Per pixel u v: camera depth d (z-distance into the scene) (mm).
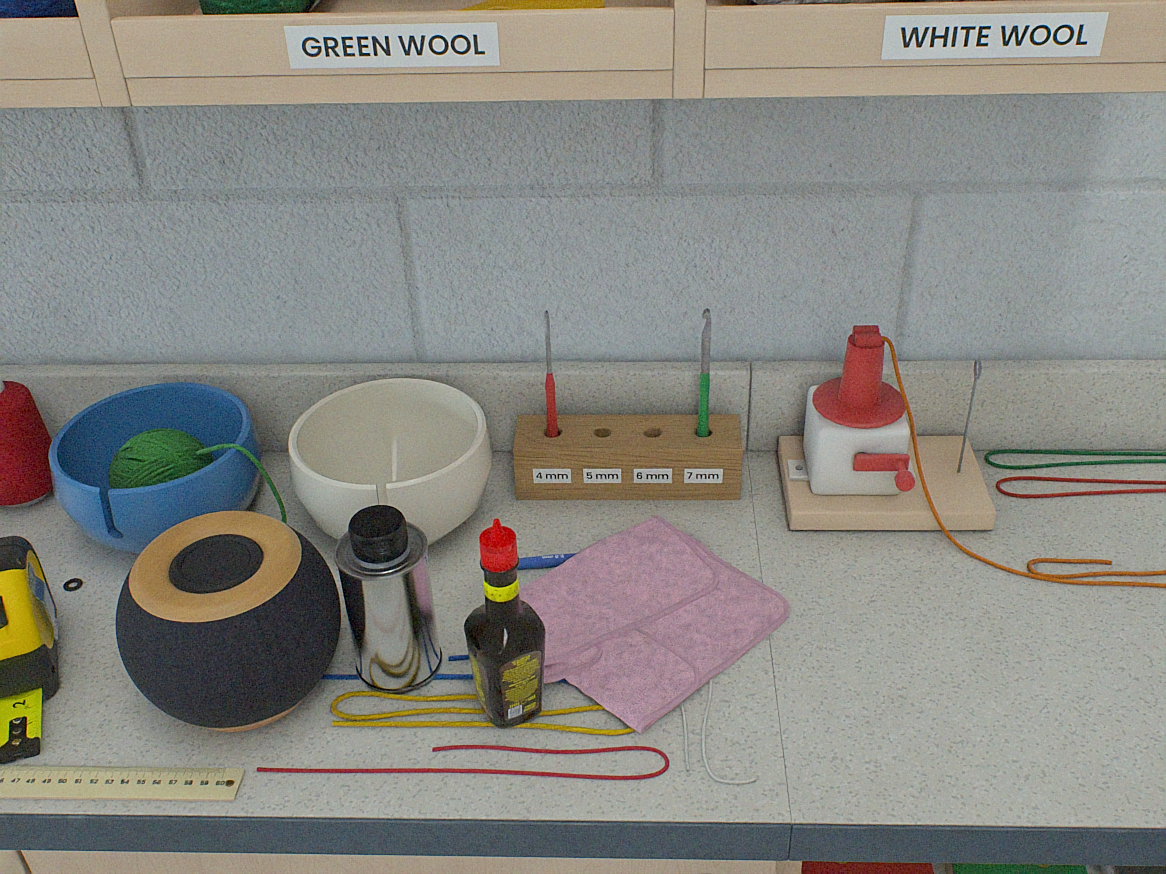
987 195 933
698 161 925
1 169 949
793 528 939
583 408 1013
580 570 894
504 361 1034
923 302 987
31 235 981
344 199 955
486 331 1017
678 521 959
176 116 919
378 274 990
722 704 801
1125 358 1010
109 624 880
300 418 933
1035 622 856
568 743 778
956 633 849
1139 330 995
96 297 1012
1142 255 956
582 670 817
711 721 790
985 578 895
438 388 970
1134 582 882
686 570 903
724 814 730
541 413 1017
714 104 899
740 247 965
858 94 637
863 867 1031
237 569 757
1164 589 880
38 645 798
